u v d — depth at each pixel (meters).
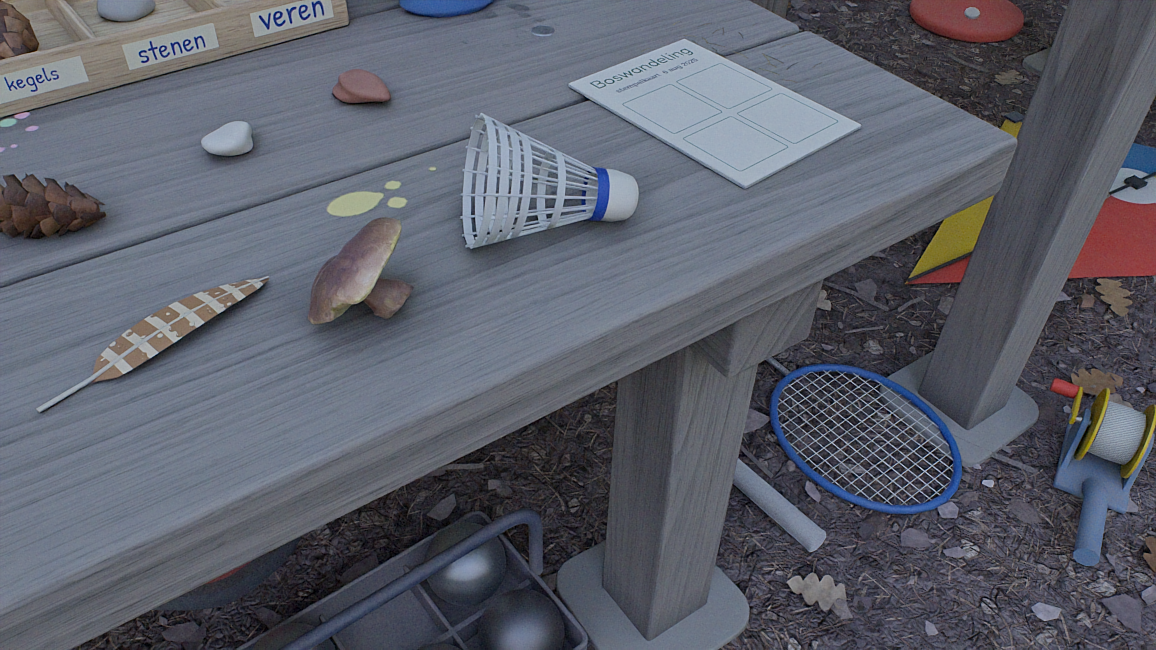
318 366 0.396
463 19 0.656
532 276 0.445
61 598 0.322
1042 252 0.849
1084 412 0.957
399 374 0.394
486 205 0.420
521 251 0.459
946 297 1.176
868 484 0.947
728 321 0.478
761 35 0.652
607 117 0.560
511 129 0.441
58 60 0.539
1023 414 1.027
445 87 0.581
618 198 0.455
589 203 0.477
